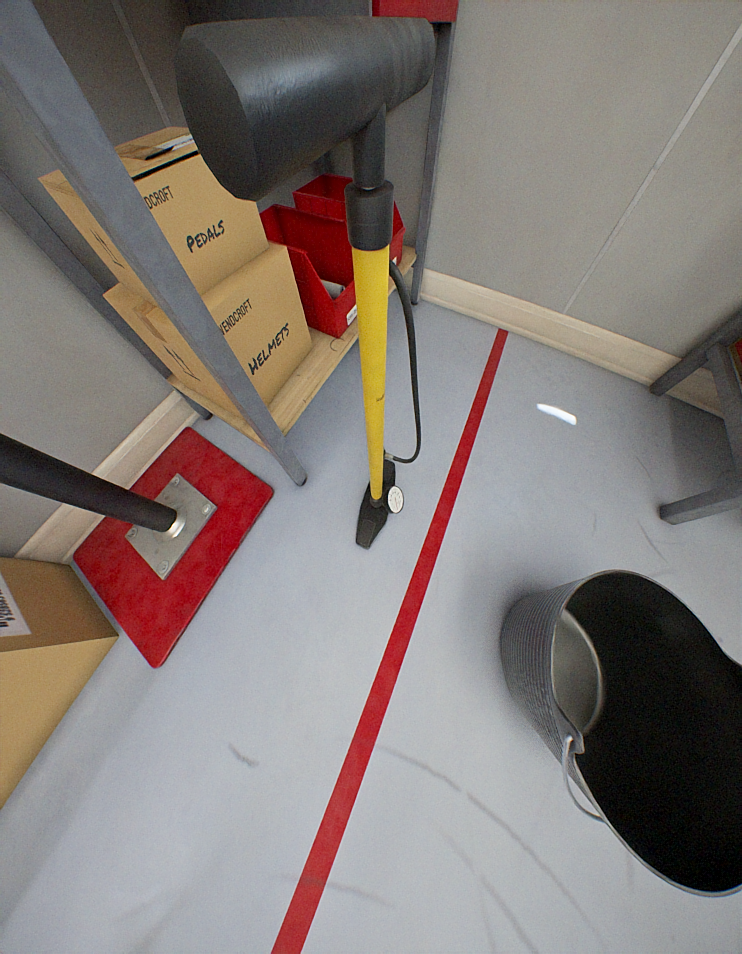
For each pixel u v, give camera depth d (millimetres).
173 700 467
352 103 86
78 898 345
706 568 549
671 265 600
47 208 379
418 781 413
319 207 684
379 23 95
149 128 453
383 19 99
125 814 393
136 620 520
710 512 513
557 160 587
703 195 495
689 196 508
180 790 409
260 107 54
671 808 286
